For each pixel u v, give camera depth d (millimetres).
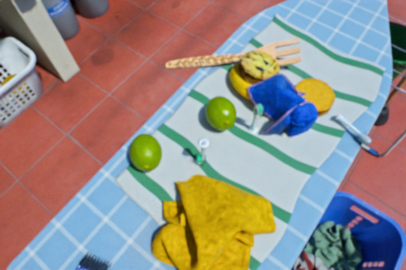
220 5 2097
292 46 708
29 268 488
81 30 2021
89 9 2003
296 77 663
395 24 1608
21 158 1570
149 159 519
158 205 534
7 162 1561
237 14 2050
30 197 1466
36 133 1641
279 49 704
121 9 2110
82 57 1901
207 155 578
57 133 1637
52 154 1576
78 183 1495
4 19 1636
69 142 1608
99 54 1908
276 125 557
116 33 1997
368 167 1490
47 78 1828
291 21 750
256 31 736
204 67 685
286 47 706
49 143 1609
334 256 1271
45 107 1723
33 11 1408
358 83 651
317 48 702
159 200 538
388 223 1127
